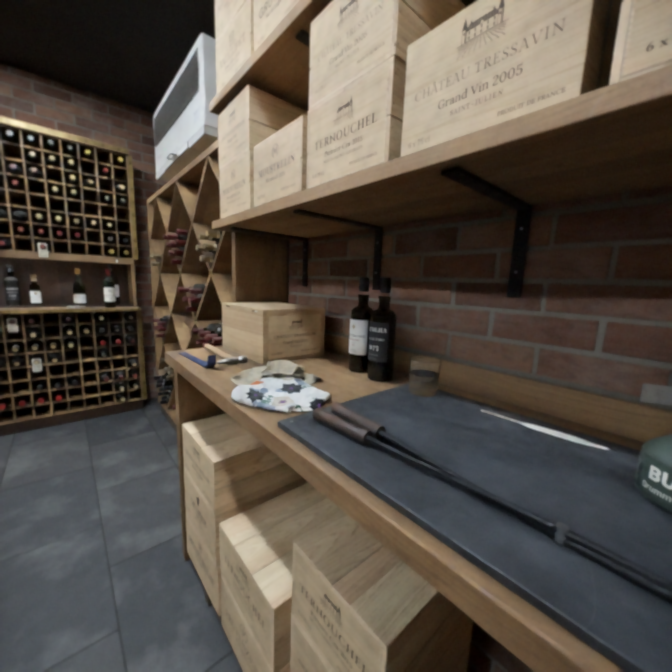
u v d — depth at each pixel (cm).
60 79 234.2
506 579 29.6
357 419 58.1
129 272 271.9
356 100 64.0
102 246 248.5
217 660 98.8
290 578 79.5
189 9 169.1
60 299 254.7
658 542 34.3
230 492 101.6
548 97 39.7
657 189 57.5
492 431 59.6
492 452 51.9
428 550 33.8
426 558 33.9
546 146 42.6
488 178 55.7
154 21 177.9
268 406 68.2
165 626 107.8
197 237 167.7
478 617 29.8
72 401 269.1
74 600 115.4
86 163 241.2
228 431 116.4
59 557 132.6
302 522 98.2
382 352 89.8
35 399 246.6
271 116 102.5
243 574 84.3
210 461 98.4
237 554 86.9
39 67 221.5
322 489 47.6
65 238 239.0
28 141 215.1
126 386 277.9
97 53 205.3
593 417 65.6
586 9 36.3
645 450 42.2
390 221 95.9
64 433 235.8
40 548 136.6
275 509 103.4
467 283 85.7
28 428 237.0
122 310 253.1
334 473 46.6
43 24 183.0
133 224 259.5
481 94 45.7
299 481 120.4
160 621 109.4
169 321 227.6
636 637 24.7
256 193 98.2
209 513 103.3
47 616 109.6
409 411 67.7
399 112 59.4
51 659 97.5
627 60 33.9
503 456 50.8
